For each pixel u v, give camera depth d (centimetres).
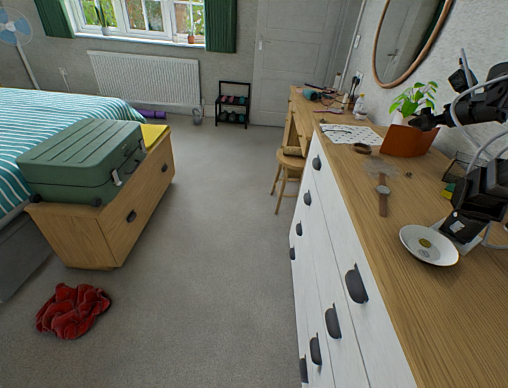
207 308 123.3
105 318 114.9
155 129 181.8
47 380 94.1
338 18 263.0
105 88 320.5
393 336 39.7
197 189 204.8
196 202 190.9
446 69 95.3
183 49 296.7
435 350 33.6
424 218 57.6
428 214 59.0
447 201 64.3
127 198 133.3
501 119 49.4
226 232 167.6
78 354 102.2
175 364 102.3
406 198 63.9
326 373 67.8
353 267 57.4
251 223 176.9
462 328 36.4
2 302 111.0
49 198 109.7
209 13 266.8
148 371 99.5
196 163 239.0
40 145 110.4
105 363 100.4
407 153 83.6
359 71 182.9
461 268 46.0
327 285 74.4
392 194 64.9
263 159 256.7
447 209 61.4
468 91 47.3
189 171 226.3
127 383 95.7
